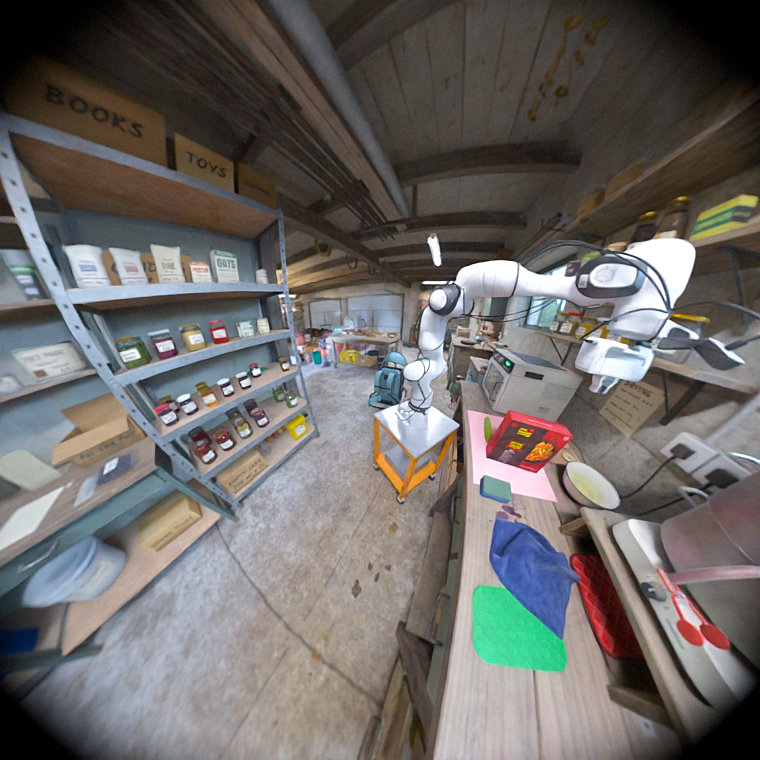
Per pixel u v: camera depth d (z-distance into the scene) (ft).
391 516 2.729
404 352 15.754
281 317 4.048
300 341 12.198
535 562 0.500
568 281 0.714
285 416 3.621
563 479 0.971
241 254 2.579
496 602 0.403
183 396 1.643
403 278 13.182
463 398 2.826
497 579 0.520
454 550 0.968
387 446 4.707
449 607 0.544
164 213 0.940
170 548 1.037
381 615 1.133
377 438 3.176
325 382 9.009
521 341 3.897
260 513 2.454
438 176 2.133
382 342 8.391
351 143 1.096
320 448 4.525
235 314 2.987
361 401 7.174
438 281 12.987
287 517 2.509
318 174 1.657
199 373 2.503
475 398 2.815
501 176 1.946
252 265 2.918
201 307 2.238
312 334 22.131
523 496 1.020
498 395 2.210
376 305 19.342
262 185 1.493
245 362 3.554
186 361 1.496
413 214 2.965
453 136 1.314
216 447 2.388
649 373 0.625
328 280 16.572
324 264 10.161
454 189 2.808
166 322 1.711
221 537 1.766
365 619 1.081
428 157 1.893
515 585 0.449
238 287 1.921
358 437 5.062
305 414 5.881
